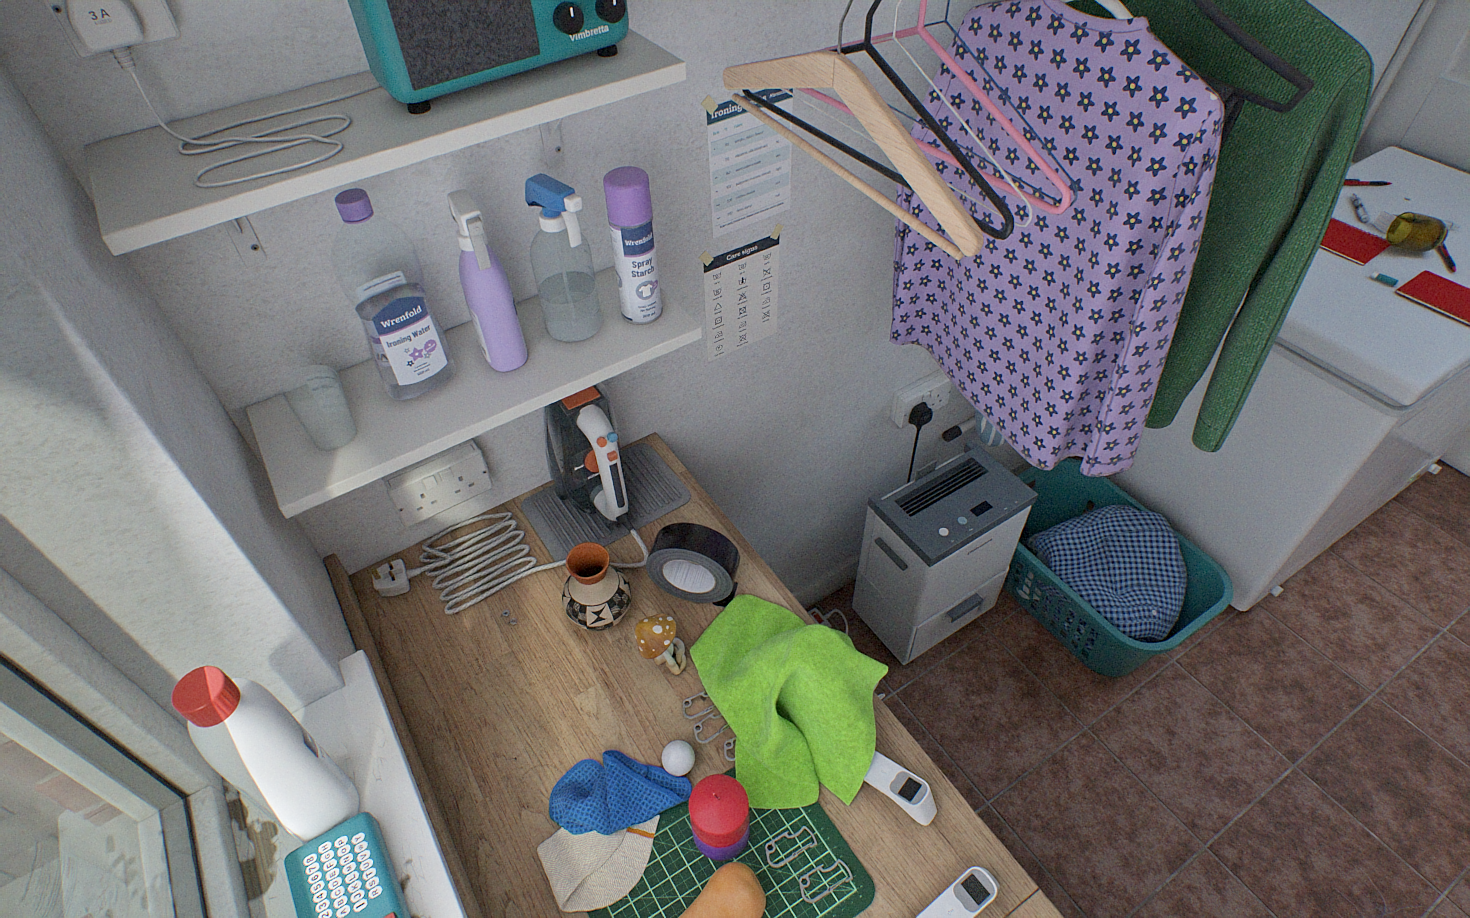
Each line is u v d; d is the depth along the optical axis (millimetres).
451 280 1087
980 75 1097
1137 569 1984
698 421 1545
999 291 1223
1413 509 2412
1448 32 2110
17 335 541
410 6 718
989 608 2190
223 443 897
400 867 791
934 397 1882
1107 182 994
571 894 967
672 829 1015
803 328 1546
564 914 957
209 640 783
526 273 1144
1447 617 2166
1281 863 1777
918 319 1435
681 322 1114
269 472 955
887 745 1080
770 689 1069
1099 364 1131
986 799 1898
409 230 1014
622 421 1433
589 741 1100
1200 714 2013
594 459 1263
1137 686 2070
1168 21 1078
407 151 755
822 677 1012
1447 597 2207
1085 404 1186
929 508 1854
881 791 1012
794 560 2088
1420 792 1866
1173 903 1733
